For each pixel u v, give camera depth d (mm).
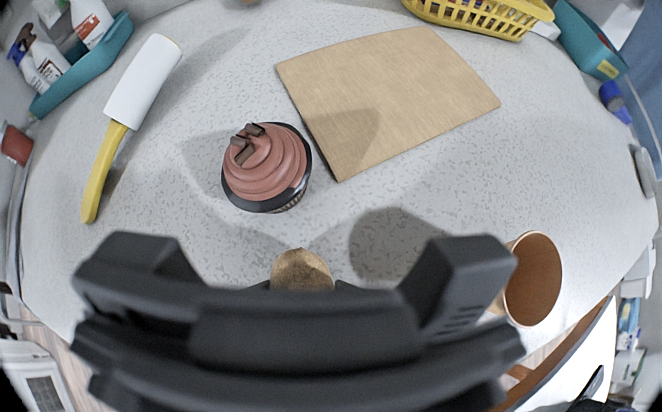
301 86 208
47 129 215
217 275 158
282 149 130
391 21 254
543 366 195
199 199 176
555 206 178
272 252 165
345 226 172
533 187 184
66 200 170
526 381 191
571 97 236
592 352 155
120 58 253
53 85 184
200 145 192
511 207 178
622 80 287
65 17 149
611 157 205
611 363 129
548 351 826
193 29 257
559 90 237
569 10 225
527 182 186
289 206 164
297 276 117
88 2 136
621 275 144
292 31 243
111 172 183
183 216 171
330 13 257
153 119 204
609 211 176
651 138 215
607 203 180
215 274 158
